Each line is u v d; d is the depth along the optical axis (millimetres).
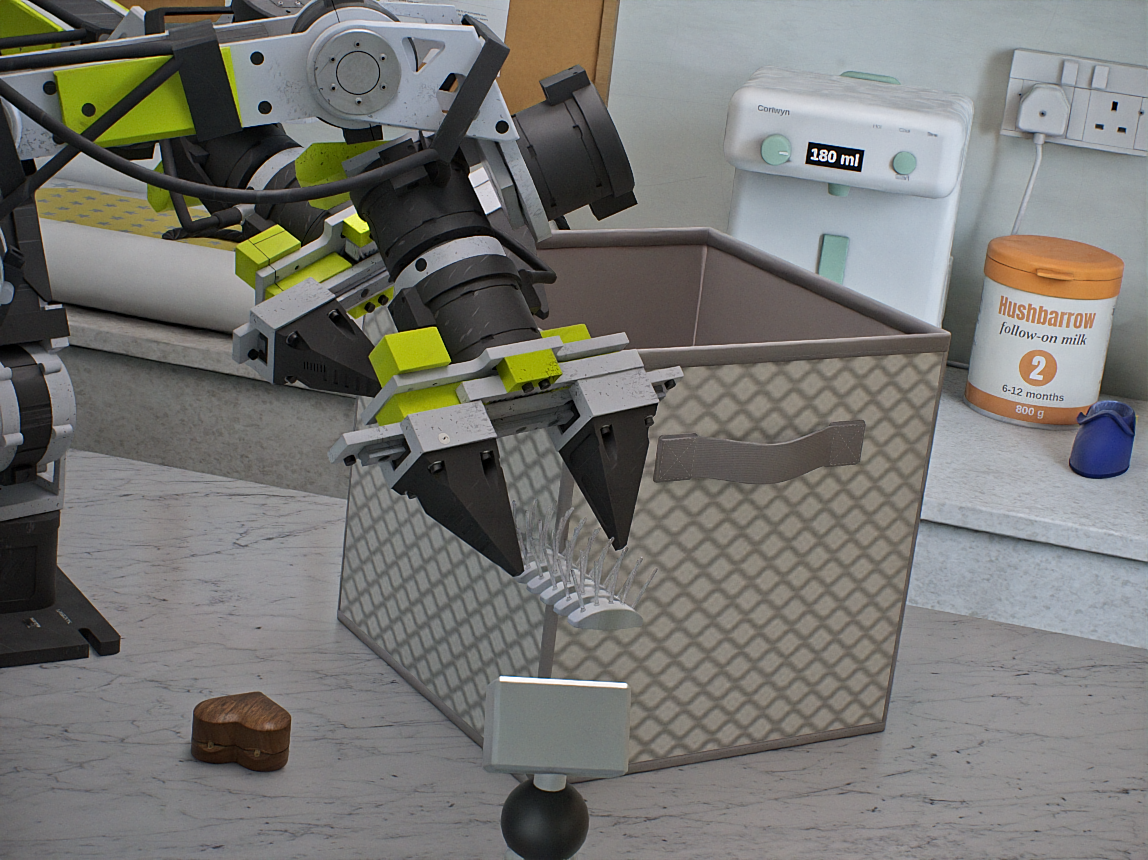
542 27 2426
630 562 1391
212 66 1083
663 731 1448
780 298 1619
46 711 1437
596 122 1142
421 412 1083
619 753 698
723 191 2438
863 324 1541
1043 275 2162
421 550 1510
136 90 1078
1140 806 1484
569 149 1144
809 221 2152
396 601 1547
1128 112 2279
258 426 2083
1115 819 1462
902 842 1398
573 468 1153
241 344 1203
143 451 2119
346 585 1613
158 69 1079
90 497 1805
